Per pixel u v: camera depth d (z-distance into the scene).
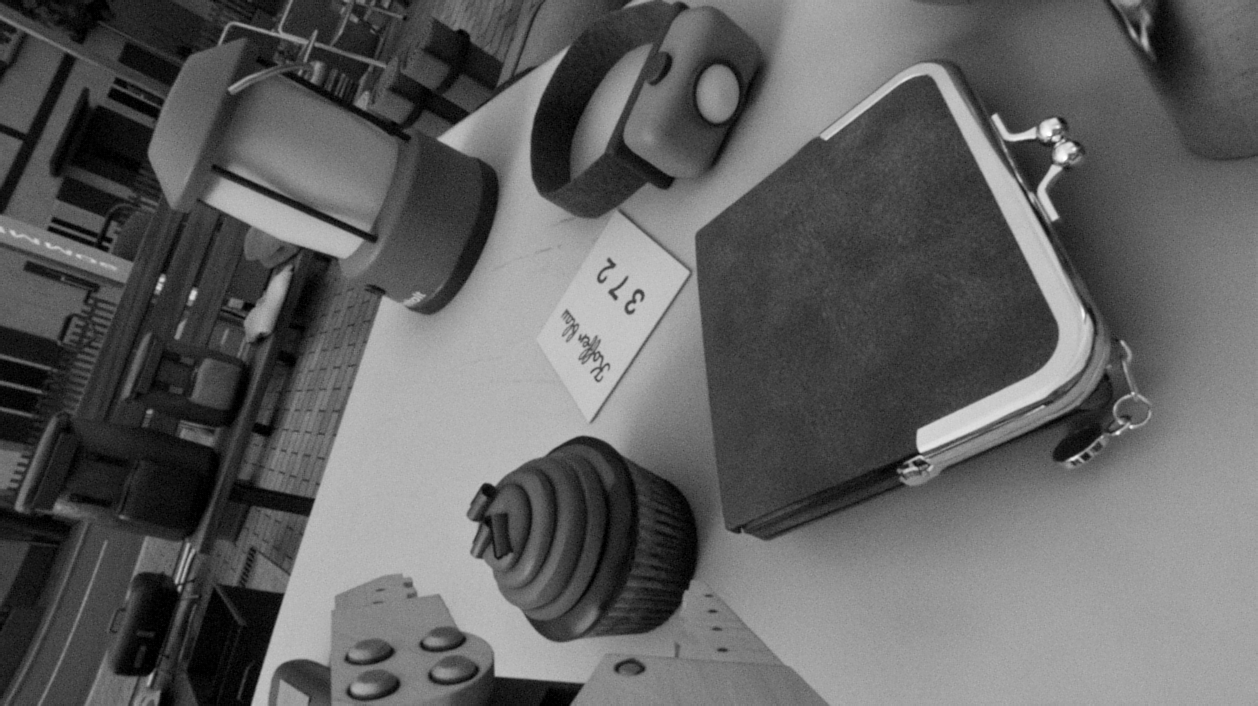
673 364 0.270
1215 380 0.139
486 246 0.448
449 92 1.924
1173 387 0.144
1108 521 0.146
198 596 3.714
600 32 0.371
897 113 0.199
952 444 0.149
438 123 2.080
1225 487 0.133
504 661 0.291
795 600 0.197
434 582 0.358
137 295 2.286
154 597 3.583
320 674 0.371
